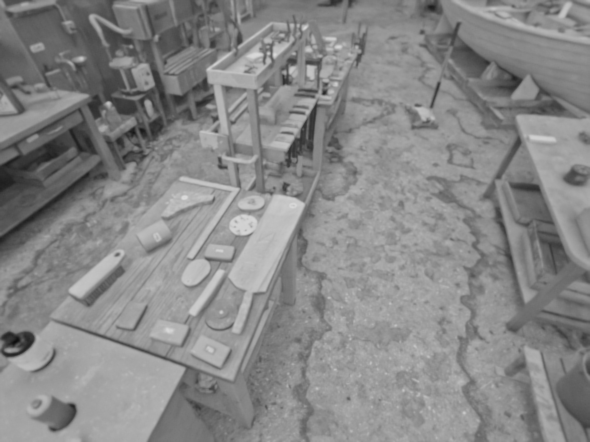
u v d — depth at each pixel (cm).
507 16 449.7
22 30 239.0
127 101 387.4
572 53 295.2
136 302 112.6
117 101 373.2
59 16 261.1
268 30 199.5
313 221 265.6
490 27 373.2
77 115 250.5
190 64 362.2
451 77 475.6
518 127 228.1
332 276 226.0
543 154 201.0
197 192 160.0
